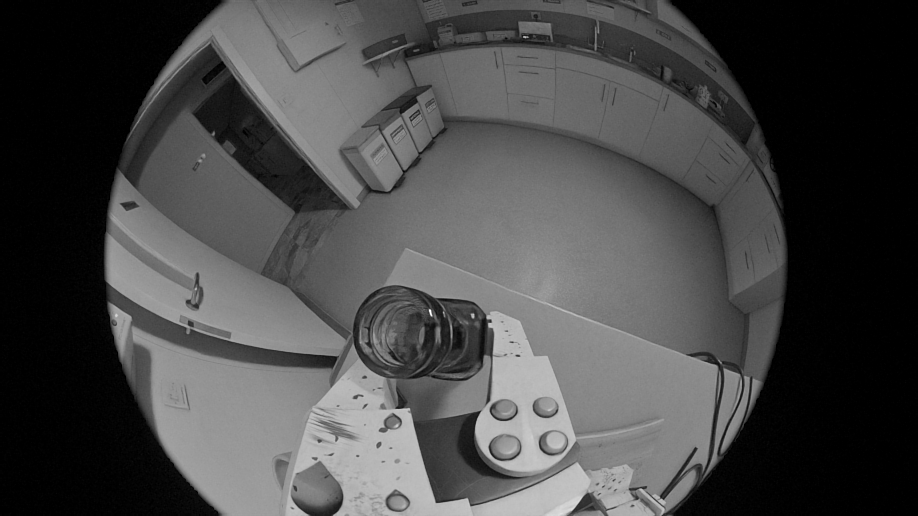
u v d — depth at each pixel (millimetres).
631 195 1043
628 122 874
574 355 134
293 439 290
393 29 946
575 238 1058
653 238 873
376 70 1143
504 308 169
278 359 617
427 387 155
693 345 476
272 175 3496
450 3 798
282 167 2489
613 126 1009
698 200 763
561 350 140
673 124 541
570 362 133
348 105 1147
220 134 2481
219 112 1322
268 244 1859
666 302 695
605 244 983
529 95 1231
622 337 124
